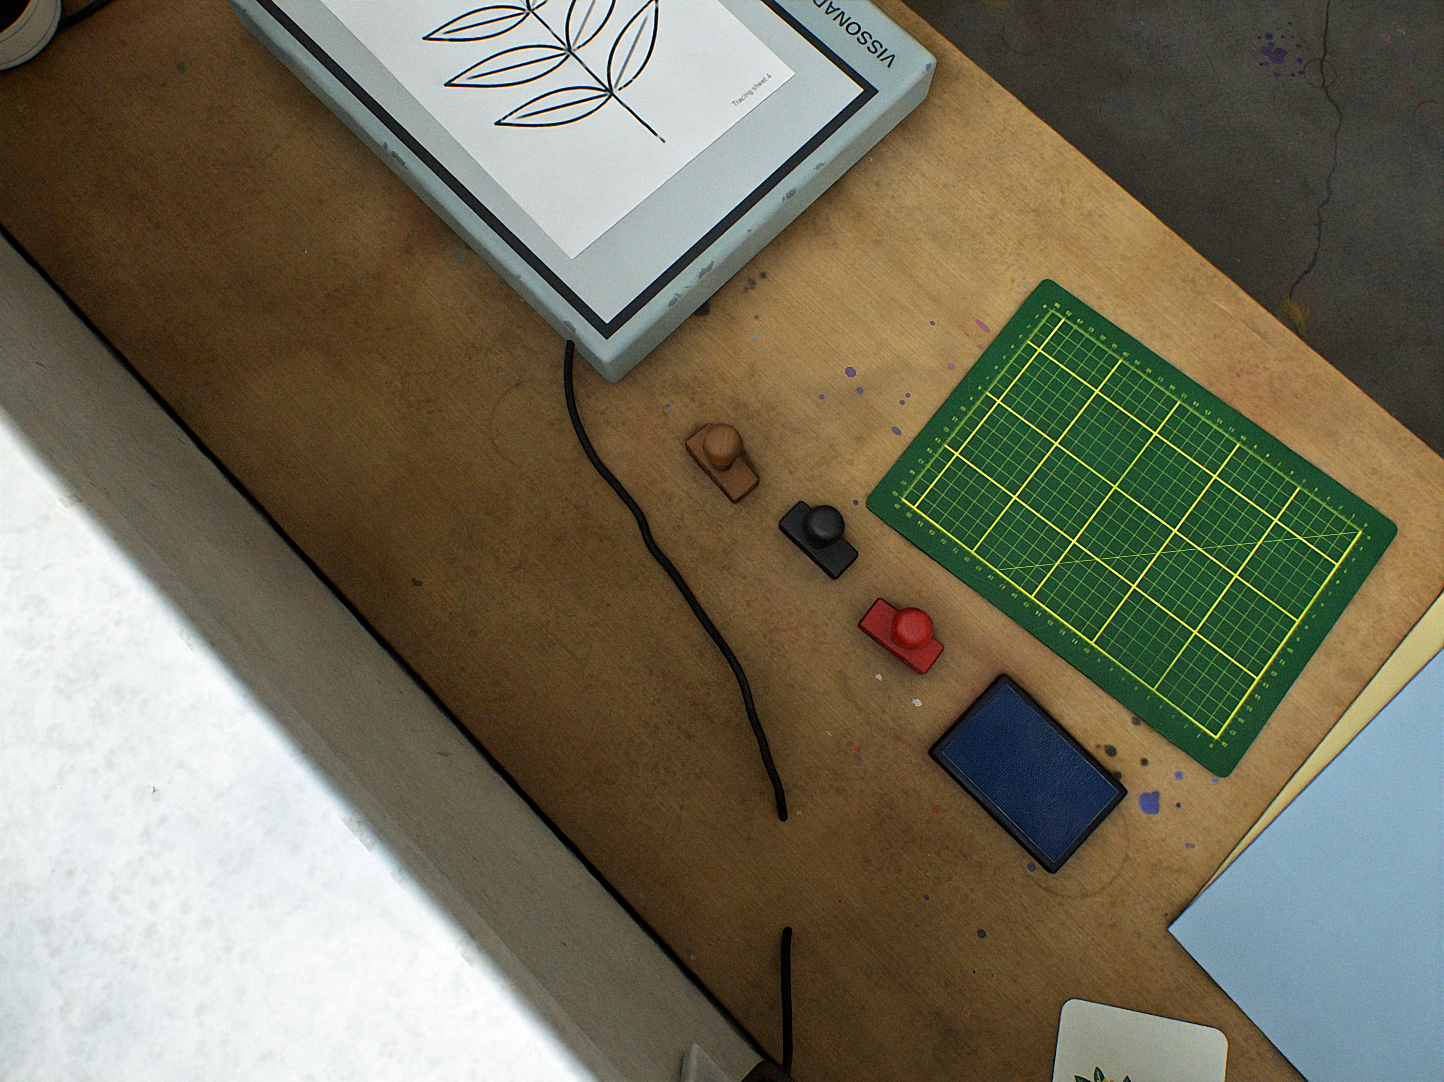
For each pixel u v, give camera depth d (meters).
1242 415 0.745
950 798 0.694
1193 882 0.683
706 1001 0.669
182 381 0.758
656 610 0.722
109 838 0.305
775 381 0.756
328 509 0.738
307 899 0.301
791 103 0.742
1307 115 1.801
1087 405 0.747
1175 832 0.689
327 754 0.326
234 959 0.298
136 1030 0.294
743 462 0.725
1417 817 0.685
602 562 0.729
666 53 0.750
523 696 0.710
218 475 0.733
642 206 0.726
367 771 0.459
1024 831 0.677
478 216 0.727
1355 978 0.665
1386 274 1.739
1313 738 0.701
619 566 0.728
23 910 0.301
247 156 0.795
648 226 0.723
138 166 0.794
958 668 0.712
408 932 0.299
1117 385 0.750
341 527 0.735
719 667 0.713
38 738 0.311
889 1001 0.669
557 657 0.715
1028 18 1.844
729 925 0.679
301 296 0.771
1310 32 1.835
